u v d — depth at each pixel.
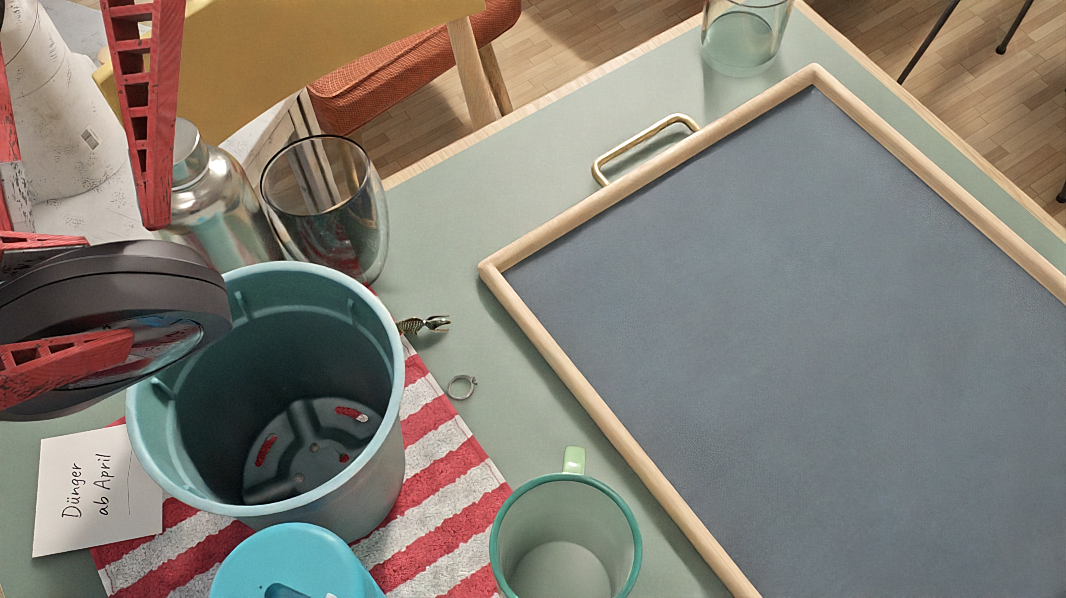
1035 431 0.705
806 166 0.830
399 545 0.678
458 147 0.859
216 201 0.622
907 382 0.727
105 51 0.839
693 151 0.837
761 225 0.801
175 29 0.367
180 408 0.614
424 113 1.814
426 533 0.681
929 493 0.684
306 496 0.532
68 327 0.346
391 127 1.799
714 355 0.743
